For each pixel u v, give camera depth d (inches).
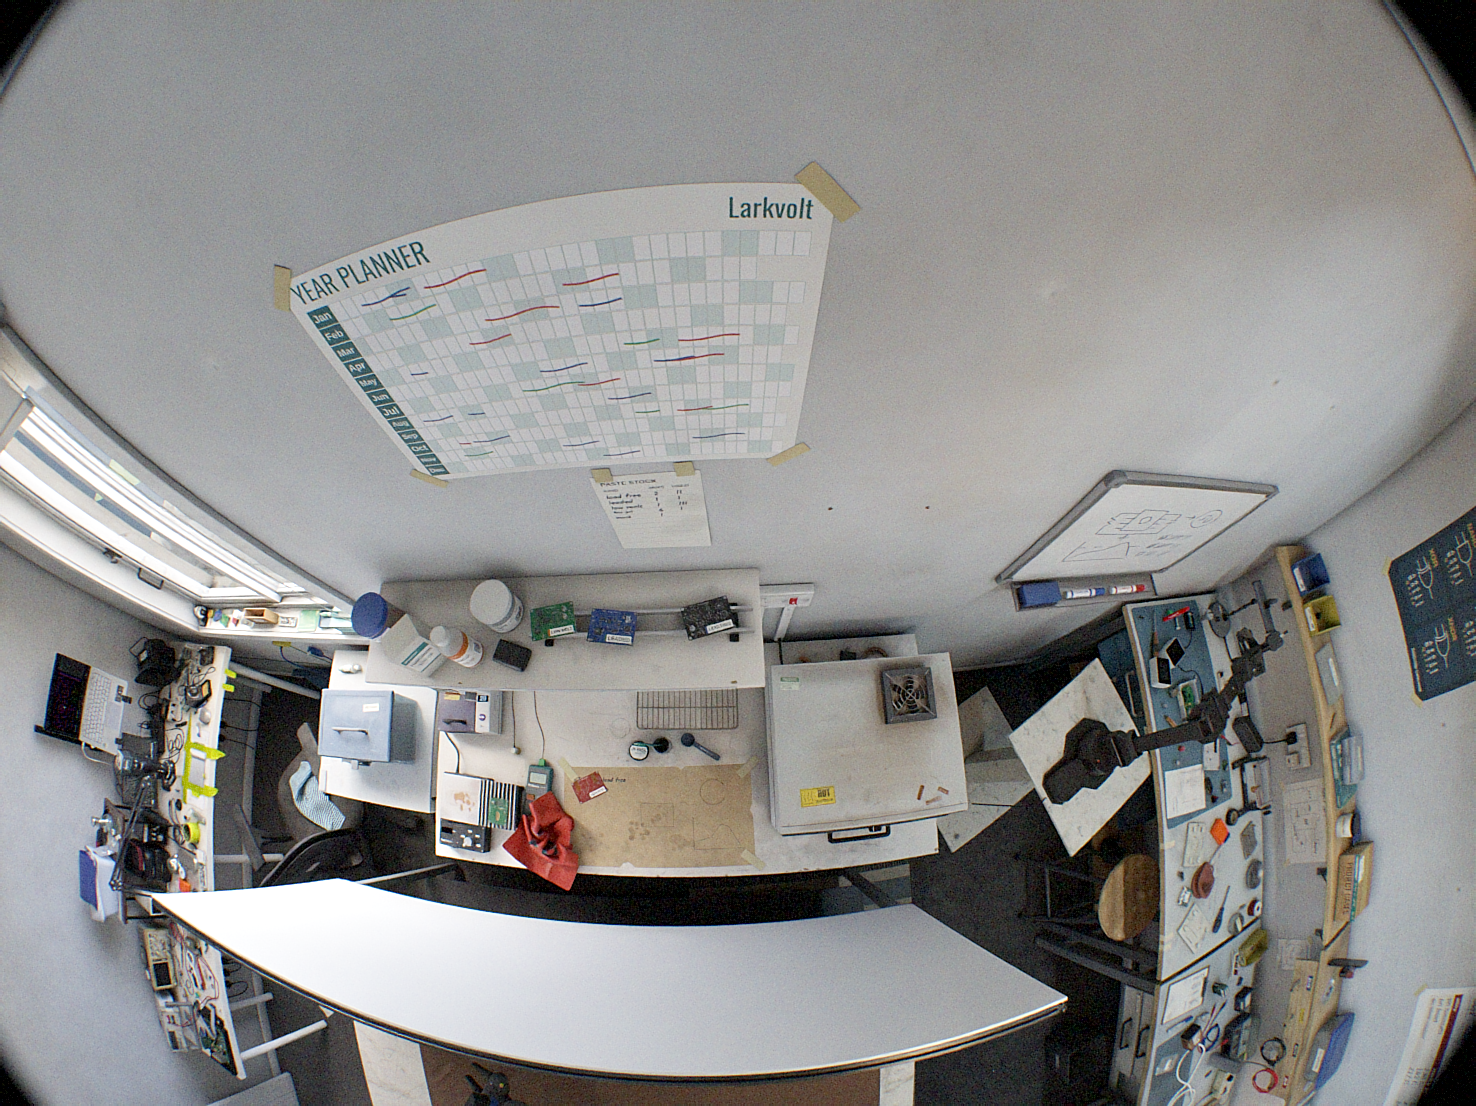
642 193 11.46
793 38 7.33
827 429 22.03
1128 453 22.80
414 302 13.67
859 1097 32.59
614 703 50.91
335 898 34.82
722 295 15.13
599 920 58.83
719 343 17.15
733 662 33.56
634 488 25.99
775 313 15.90
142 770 36.15
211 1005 28.49
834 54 7.66
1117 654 52.41
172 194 6.02
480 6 5.58
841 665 42.35
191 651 50.65
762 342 17.16
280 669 77.52
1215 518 29.19
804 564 36.20
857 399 20.13
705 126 9.67
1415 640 16.14
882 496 27.61
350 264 11.53
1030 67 6.87
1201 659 46.07
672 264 13.88
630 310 15.49
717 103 9.06
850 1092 33.00
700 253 13.55
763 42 7.46
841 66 7.95
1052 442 22.42
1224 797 38.33
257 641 56.52
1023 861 65.03
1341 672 27.33
